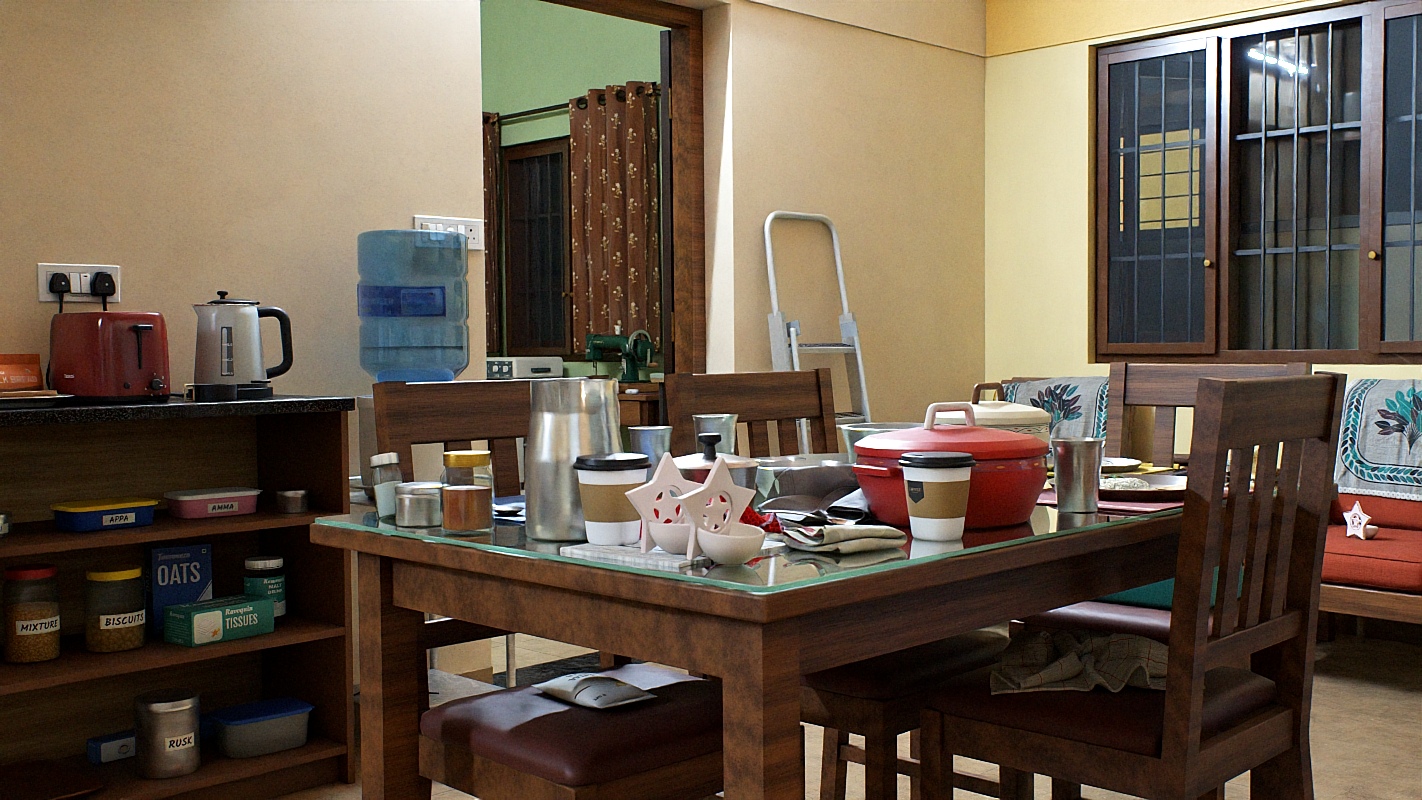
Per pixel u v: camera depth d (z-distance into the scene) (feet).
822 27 16.290
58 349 9.857
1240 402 6.227
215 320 10.362
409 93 12.382
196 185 11.033
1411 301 15.288
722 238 15.425
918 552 5.306
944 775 7.146
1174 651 6.237
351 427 12.044
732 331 15.370
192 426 11.017
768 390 8.820
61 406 9.337
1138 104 17.429
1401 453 14.363
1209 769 6.482
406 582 6.230
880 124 17.091
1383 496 14.422
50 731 10.316
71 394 9.747
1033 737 6.768
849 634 5.078
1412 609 12.521
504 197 26.111
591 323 23.615
